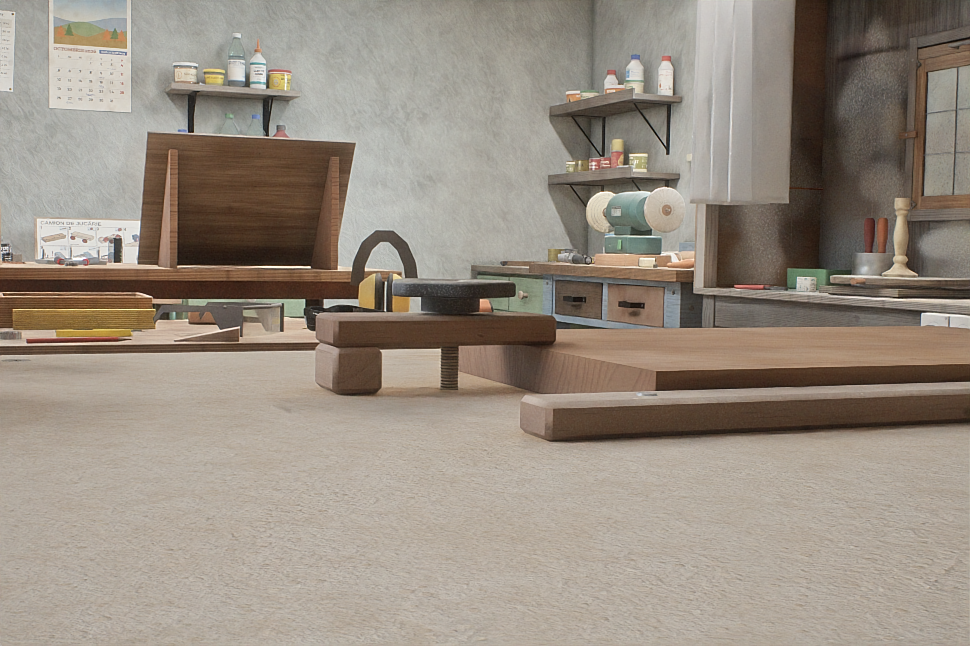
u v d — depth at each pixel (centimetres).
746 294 342.6
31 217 477.8
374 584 21.5
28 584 21.2
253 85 494.6
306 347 199.2
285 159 269.6
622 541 25.1
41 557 23.0
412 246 536.3
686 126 489.0
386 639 18.5
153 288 258.8
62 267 249.3
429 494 29.5
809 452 36.7
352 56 521.3
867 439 39.5
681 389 42.0
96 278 251.1
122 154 489.0
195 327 228.5
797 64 375.8
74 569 22.2
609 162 512.0
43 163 478.2
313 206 278.7
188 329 222.9
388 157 529.9
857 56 365.8
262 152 266.8
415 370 58.9
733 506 28.7
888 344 55.9
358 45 522.0
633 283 401.7
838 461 35.2
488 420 42.3
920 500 29.8
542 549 24.3
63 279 248.8
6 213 474.4
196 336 195.6
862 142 363.9
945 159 329.6
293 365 60.2
